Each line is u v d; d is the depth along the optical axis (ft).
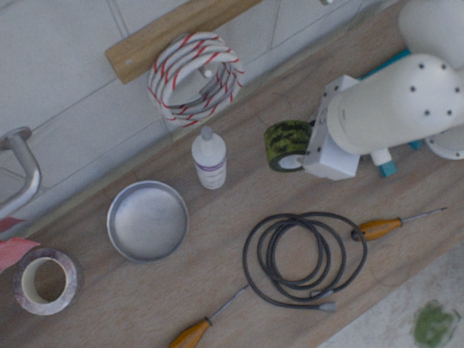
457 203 2.935
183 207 2.818
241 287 2.830
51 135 2.087
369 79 1.528
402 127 1.400
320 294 2.759
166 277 2.835
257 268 2.850
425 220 2.913
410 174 2.964
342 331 5.383
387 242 2.887
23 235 3.088
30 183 1.836
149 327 2.782
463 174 2.968
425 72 1.361
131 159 3.071
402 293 5.465
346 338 5.369
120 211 2.854
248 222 2.899
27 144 2.022
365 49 3.111
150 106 2.486
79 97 1.942
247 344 2.771
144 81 2.180
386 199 2.934
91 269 2.837
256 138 2.993
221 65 2.257
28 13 1.326
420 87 1.350
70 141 2.264
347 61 3.094
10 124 1.794
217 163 2.247
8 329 2.768
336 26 3.184
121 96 2.173
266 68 3.090
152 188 2.873
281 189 2.937
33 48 1.480
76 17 1.476
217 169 2.371
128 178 2.938
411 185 2.952
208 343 2.770
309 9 2.614
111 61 1.737
